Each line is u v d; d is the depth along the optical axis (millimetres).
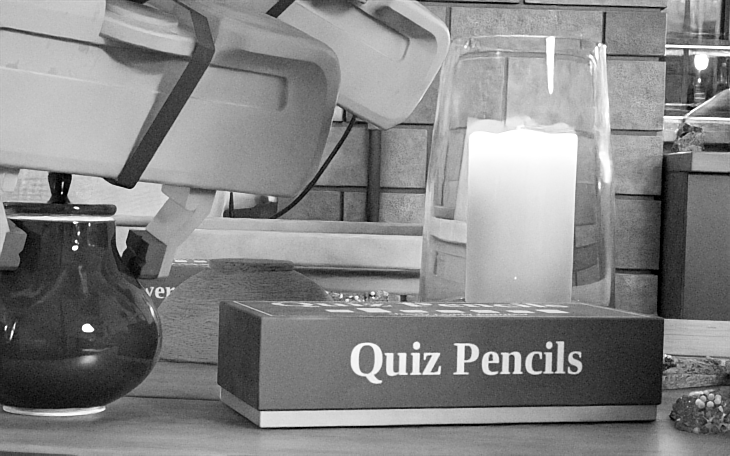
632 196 2433
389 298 2428
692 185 2258
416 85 916
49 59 599
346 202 2422
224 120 657
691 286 2263
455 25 2416
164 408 678
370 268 1390
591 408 670
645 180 2422
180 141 647
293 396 629
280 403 627
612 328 669
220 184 669
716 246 2261
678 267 2304
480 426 653
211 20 651
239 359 657
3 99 591
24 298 627
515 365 657
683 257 2270
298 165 690
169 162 648
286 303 694
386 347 640
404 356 642
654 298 2428
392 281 1413
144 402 694
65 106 608
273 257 1391
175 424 635
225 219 1840
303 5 857
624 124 2420
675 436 642
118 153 631
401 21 885
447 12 2424
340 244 1387
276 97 672
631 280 2427
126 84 624
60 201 659
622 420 675
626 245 2421
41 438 592
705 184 2258
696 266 2262
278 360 626
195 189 671
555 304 735
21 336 621
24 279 633
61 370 624
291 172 689
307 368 630
